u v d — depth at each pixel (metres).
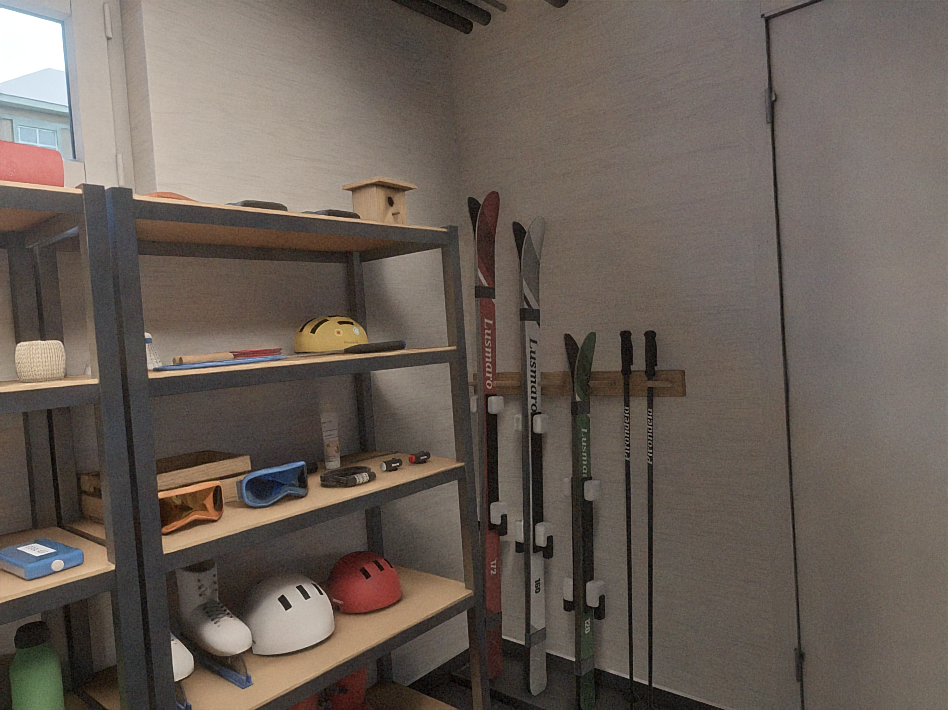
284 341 1.909
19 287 1.383
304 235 1.687
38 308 1.431
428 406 2.347
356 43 2.146
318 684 1.430
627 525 2.027
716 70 1.857
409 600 1.786
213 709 1.311
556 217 2.237
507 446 2.446
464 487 1.816
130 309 1.155
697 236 1.926
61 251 1.470
